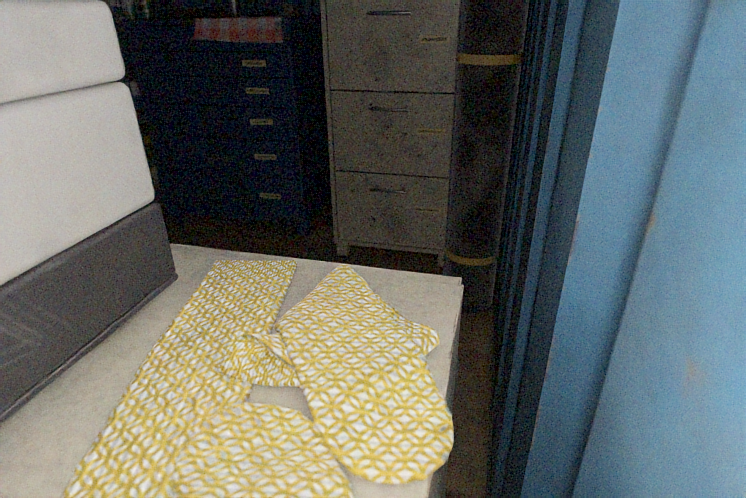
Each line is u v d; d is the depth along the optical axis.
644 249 0.176
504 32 1.185
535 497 0.432
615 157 0.283
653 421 0.150
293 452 0.239
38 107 0.261
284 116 1.885
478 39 1.208
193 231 2.195
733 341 0.109
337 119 1.688
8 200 0.249
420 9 1.460
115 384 0.292
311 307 0.329
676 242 0.147
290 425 0.255
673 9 0.237
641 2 0.249
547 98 0.599
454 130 1.386
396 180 1.735
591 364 0.339
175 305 0.369
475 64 1.231
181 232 2.187
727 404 0.108
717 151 0.126
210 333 0.329
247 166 2.033
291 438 0.247
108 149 0.310
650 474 0.148
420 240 1.821
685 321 0.135
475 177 1.366
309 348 0.291
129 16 2.147
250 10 2.206
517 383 0.703
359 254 1.966
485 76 1.237
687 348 0.132
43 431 0.260
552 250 0.412
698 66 0.145
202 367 0.297
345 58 1.585
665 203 0.160
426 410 0.263
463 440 1.118
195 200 2.186
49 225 0.274
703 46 0.143
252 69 1.831
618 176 0.285
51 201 0.274
